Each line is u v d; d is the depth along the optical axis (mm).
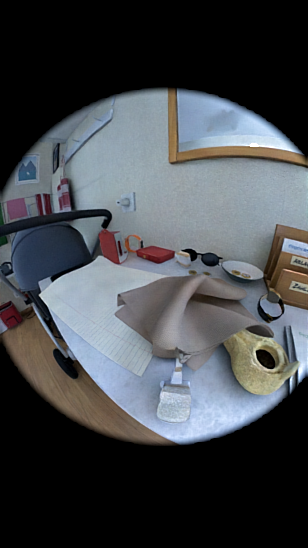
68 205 732
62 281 238
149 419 60
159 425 55
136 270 318
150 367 107
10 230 182
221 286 152
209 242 380
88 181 601
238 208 296
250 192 261
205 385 87
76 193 724
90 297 210
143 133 331
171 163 331
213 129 221
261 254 303
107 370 99
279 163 184
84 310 177
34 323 925
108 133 399
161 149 333
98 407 437
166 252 385
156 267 337
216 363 107
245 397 68
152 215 458
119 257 349
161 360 114
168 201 401
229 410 60
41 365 567
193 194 348
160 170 369
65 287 229
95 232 736
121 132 368
